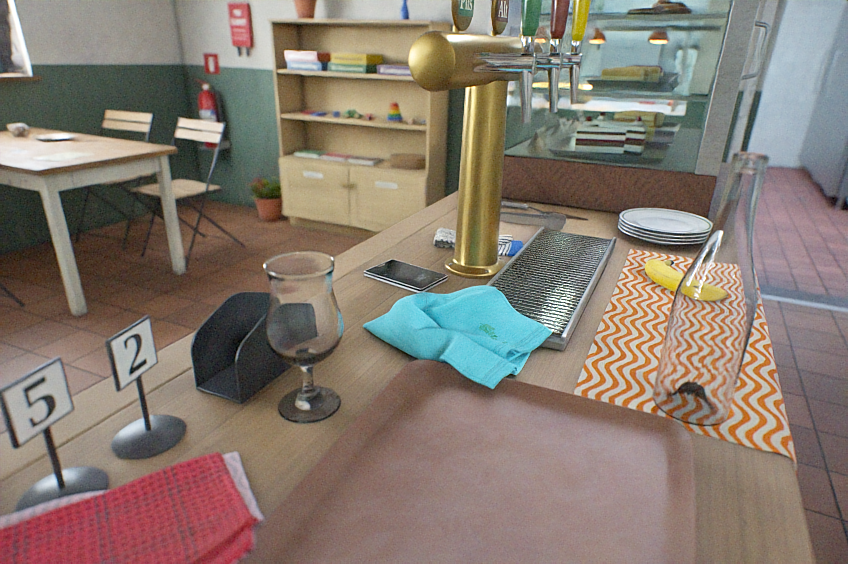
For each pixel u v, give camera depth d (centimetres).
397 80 381.9
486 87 91.1
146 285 321.8
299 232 419.4
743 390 69.9
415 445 58.1
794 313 308.4
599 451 58.1
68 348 255.1
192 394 66.4
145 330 56.3
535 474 54.7
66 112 380.9
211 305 299.4
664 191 138.6
